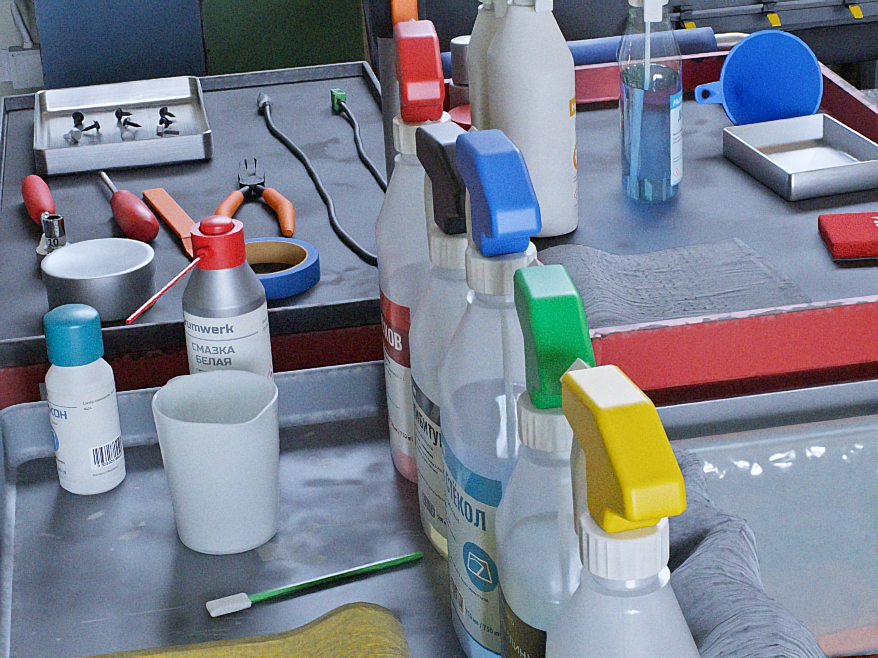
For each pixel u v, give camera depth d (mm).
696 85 2110
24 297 1593
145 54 3737
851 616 1614
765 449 1553
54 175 1871
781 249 1670
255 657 1032
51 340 1202
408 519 1188
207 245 1201
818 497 1918
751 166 1842
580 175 1874
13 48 4143
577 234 1728
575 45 2173
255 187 1784
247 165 1878
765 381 1530
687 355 1452
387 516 1193
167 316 1540
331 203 1748
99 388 1214
